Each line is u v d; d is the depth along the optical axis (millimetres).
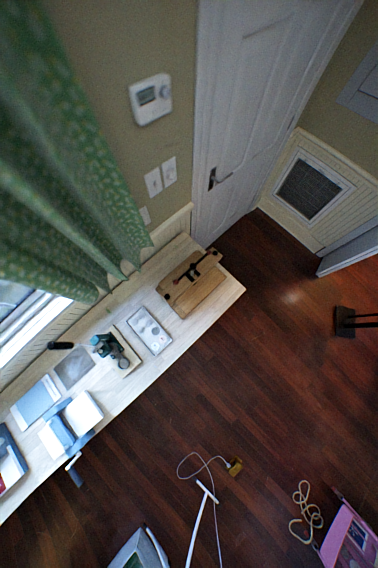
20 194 249
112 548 1133
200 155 669
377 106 768
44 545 1147
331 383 1470
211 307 949
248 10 352
